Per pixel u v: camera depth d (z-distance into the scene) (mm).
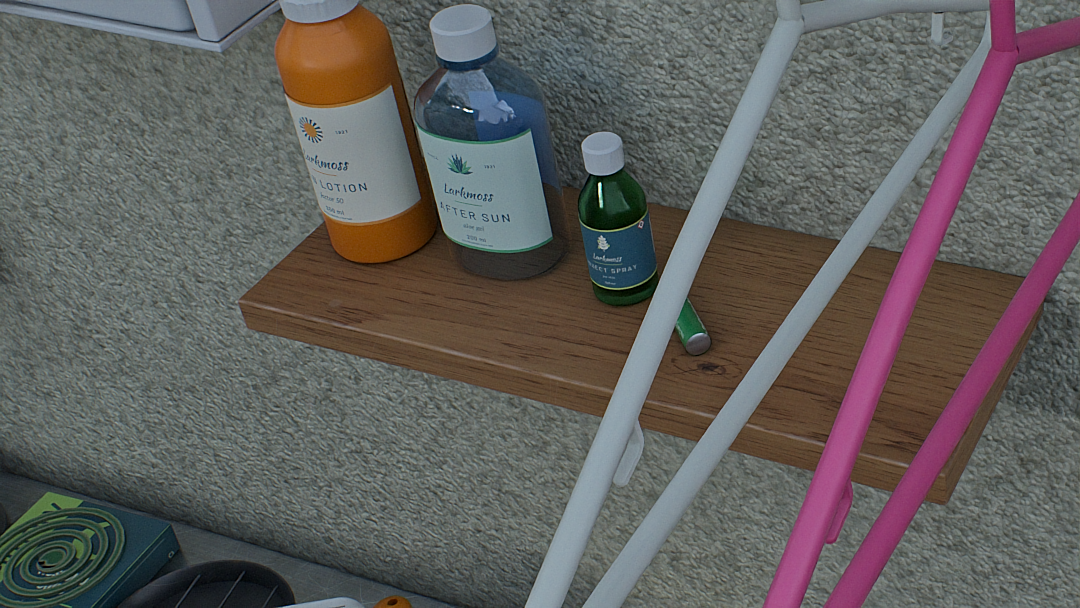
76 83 1181
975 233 924
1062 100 851
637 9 933
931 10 680
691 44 931
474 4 982
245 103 1119
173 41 963
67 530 1423
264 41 1076
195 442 1393
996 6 521
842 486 478
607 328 920
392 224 971
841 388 865
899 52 876
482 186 922
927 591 1117
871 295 924
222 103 1129
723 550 1184
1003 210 907
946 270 937
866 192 940
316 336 958
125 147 1201
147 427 1410
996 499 1039
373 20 928
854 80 898
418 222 984
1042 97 855
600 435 502
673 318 518
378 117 934
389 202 963
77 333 1369
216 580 1400
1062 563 1047
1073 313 928
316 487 1357
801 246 966
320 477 1347
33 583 1379
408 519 1329
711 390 872
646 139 987
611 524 1222
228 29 954
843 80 901
